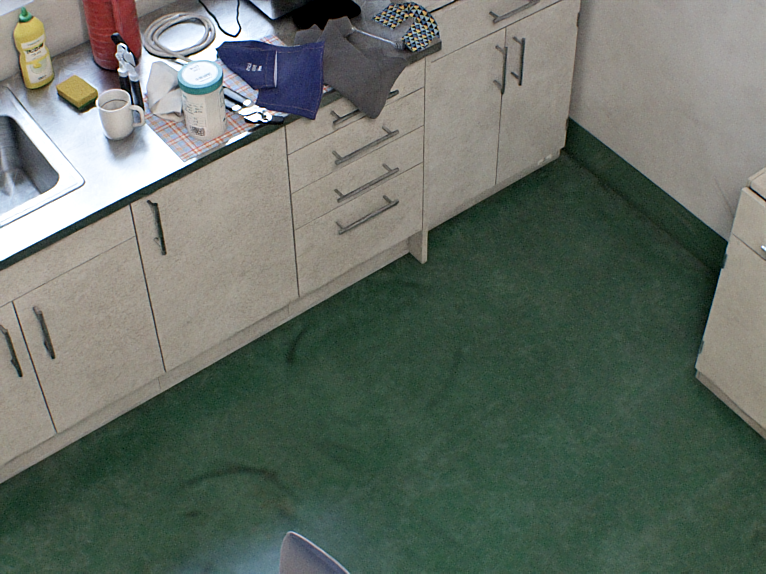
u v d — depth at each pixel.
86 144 3.046
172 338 3.402
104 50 3.187
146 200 3.033
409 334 3.750
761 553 3.222
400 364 3.676
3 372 3.068
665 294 3.837
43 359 3.133
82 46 3.308
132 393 3.542
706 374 3.534
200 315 3.418
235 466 3.446
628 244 3.979
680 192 3.859
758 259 3.125
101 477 3.424
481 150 3.910
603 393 3.593
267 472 3.432
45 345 3.092
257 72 3.190
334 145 3.343
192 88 2.923
